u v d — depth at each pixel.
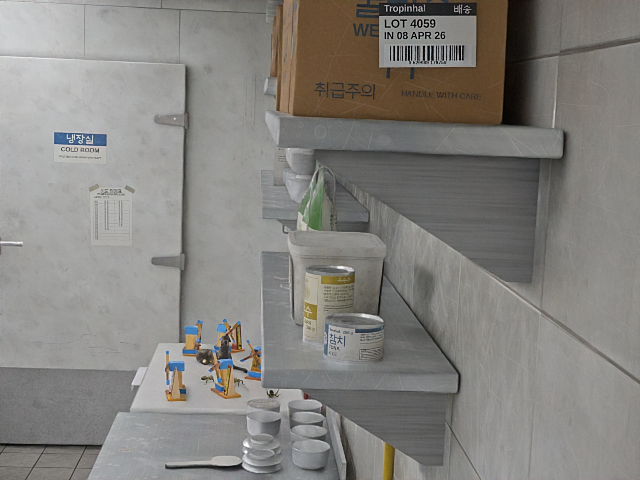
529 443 1.035
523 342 1.072
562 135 0.943
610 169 0.826
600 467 0.825
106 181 5.145
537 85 1.051
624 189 0.793
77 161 5.122
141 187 5.159
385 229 2.241
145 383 3.485
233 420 3.118
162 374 3.609
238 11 5.150
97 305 5.223
